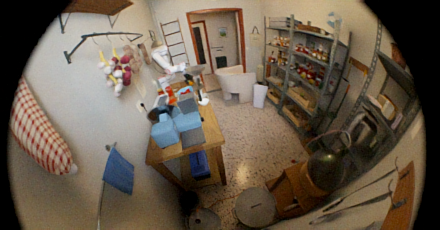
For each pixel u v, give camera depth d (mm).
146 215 582
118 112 541
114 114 502
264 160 1612
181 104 681
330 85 949
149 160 754
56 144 112
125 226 383
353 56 410
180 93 1165
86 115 292
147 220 570
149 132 943
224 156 1743
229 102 2562
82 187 232
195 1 1016
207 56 3451
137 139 729
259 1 1045
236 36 2893
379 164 225
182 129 820
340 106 902
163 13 1087
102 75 367
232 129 2041
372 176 225
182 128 813
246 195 922
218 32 2703
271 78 2012
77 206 182
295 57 1391
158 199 797
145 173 735
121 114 571
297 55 1322
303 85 1557
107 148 418
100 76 353
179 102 652
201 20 2233
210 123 878
